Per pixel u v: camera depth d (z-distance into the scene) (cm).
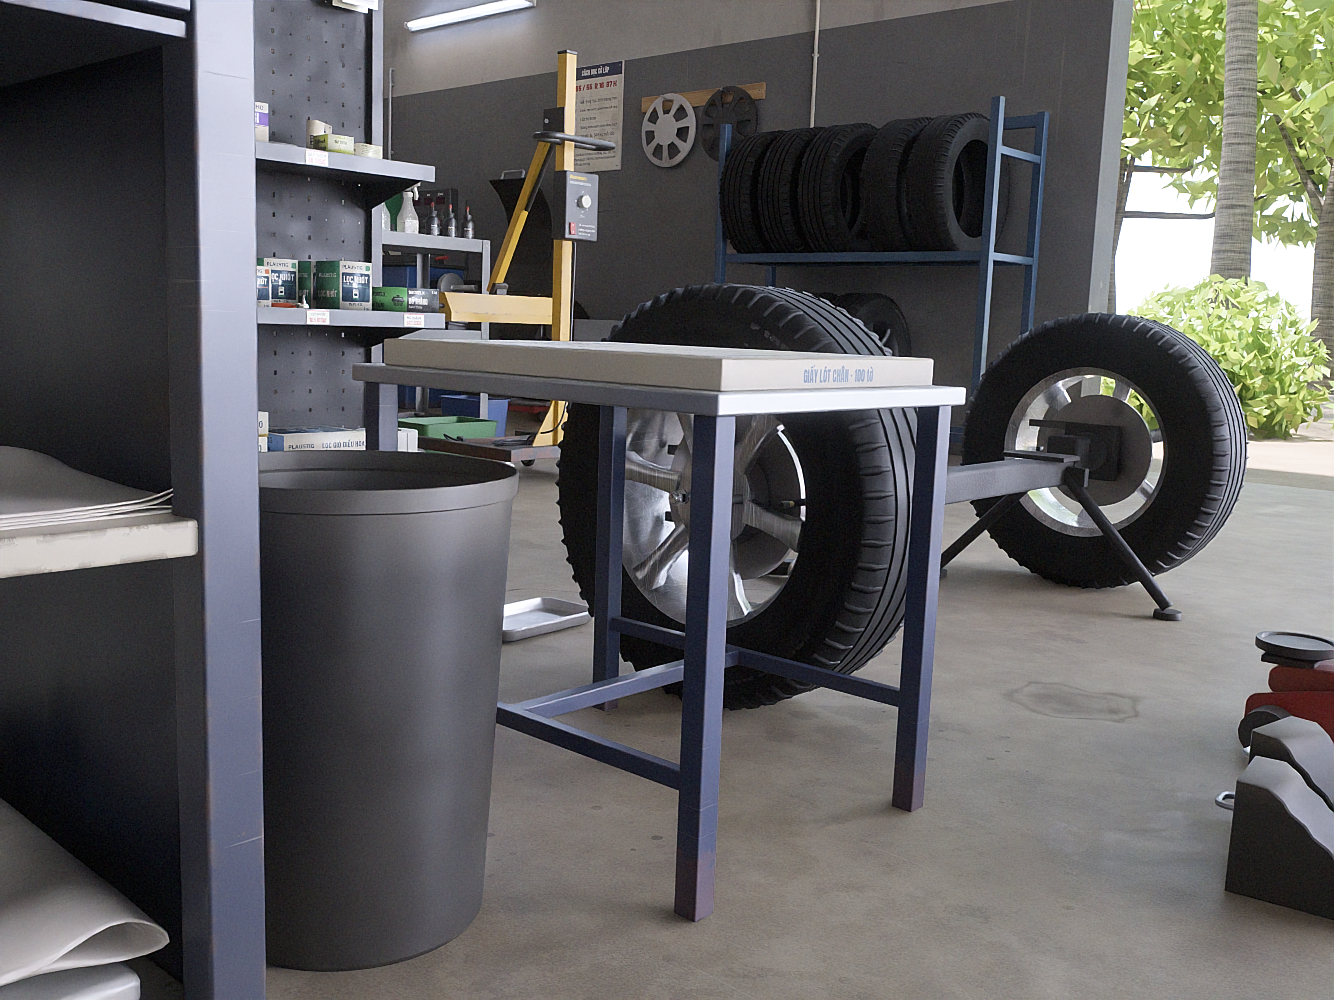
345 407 339.0
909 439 165.1
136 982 80.3
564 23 726.2
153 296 82.7
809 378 122.0
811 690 185.4
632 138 698.0
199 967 80.5
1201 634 240.2
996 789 154.1
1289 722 146.0
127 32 70.1
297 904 104.1
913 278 585.8
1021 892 125.7
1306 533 376.0
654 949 111.6
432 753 105.3
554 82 736.0
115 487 82.5
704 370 112.8
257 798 80.4
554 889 122.6
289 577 98.4
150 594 86.8
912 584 142.7
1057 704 190.8
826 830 139.6
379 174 303.5
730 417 111.1
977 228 550.8
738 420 182.8
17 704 105.5
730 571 178.8
